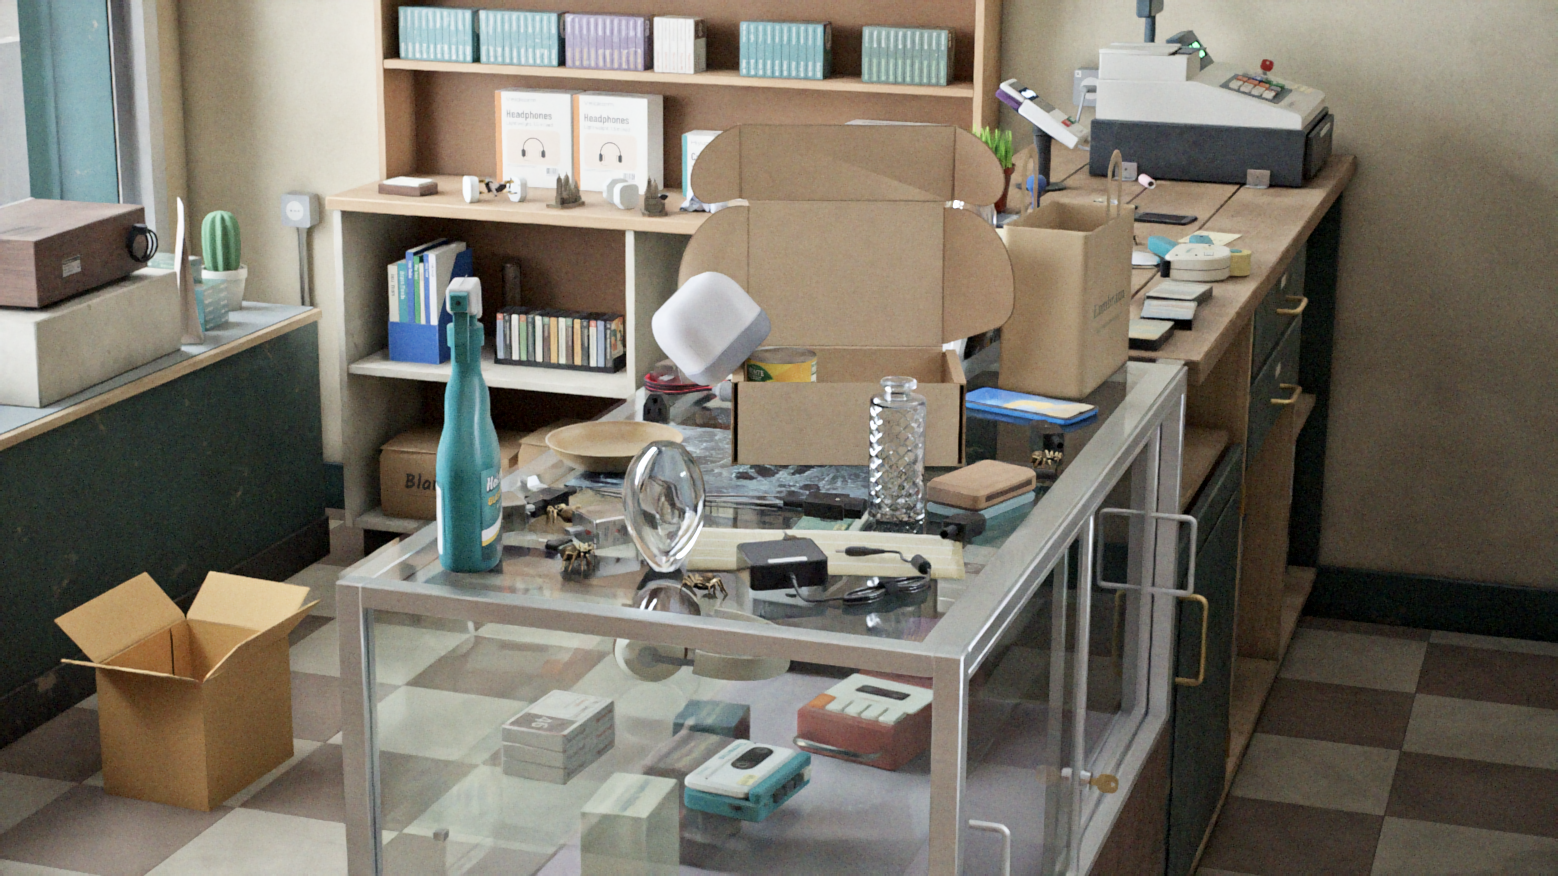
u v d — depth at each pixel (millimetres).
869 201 2806
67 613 4184
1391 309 4937
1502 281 4856
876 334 2814
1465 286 4881
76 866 3923
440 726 4505
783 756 2471
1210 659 3659
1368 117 4860
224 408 5007
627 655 2732
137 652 4245
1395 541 5049
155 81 5387
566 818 4118
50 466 4456
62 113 5436
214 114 5660
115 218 4722
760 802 2388
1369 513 5052
